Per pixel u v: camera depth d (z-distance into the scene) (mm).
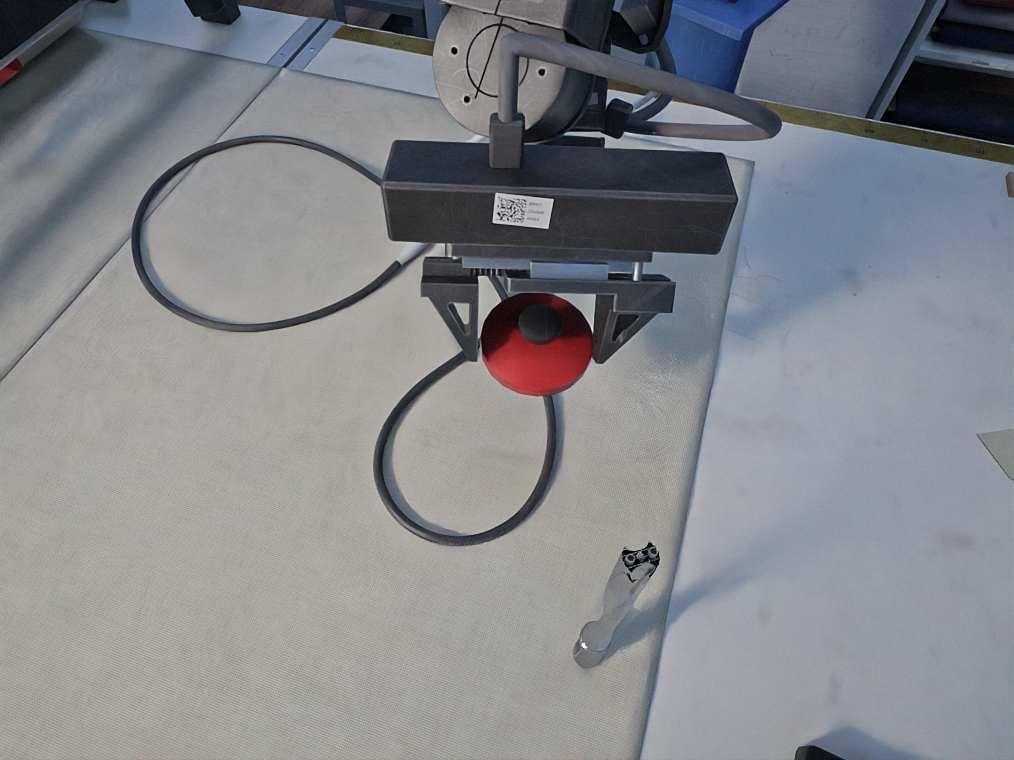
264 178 594
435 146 236
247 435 449
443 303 352
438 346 488
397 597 388
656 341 489
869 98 1698
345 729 350
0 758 344
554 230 233
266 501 422
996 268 527
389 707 356
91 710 356
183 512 419
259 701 358
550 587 390
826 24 1591
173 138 628
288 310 509
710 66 789
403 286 521
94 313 510
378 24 2446
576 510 416
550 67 248
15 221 567
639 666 365
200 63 697
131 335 497
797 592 388
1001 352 481
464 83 261
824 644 372
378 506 419
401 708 355
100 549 406
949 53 1602
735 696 358
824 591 388
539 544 404
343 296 516
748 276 525
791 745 345
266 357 485
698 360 479
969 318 499
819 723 350
